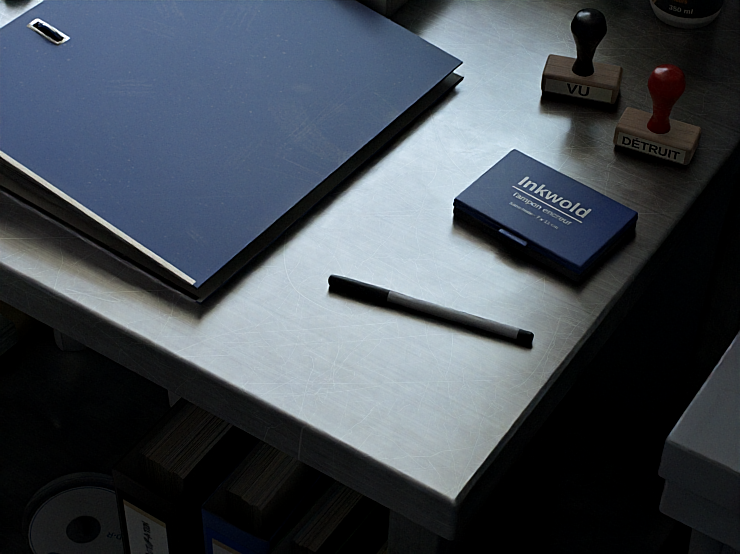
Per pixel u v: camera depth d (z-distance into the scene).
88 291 1.093
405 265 1.118
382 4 1.317
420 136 1.219
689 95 1.263
